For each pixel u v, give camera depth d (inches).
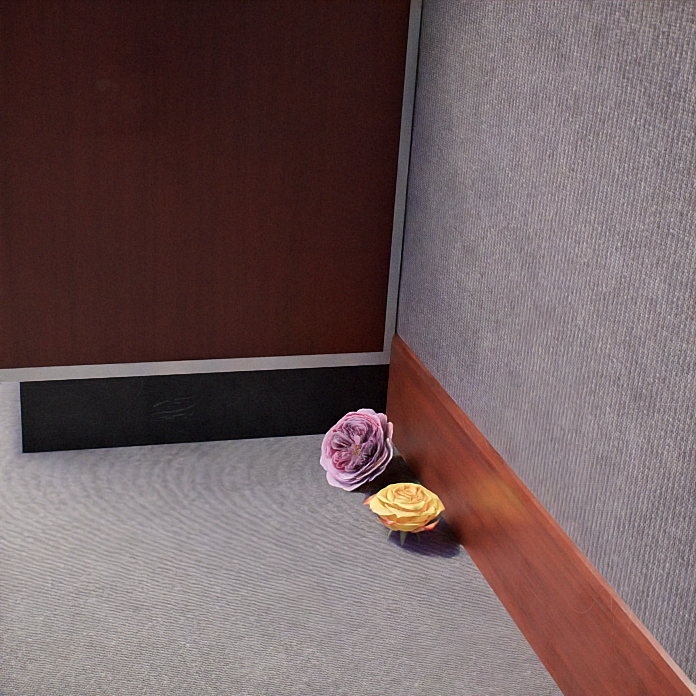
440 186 55.44
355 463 58.02
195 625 46.88
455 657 46.01
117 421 60.26
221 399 61.38
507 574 48.98
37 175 54.65
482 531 51.46
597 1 40.10
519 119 46.59
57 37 52.67
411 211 59.60
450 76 53.61
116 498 55.89
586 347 41.92
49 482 56.92
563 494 44.19
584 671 42.55
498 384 49.73
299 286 60.22
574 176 42.26
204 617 47.42
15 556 50.69
